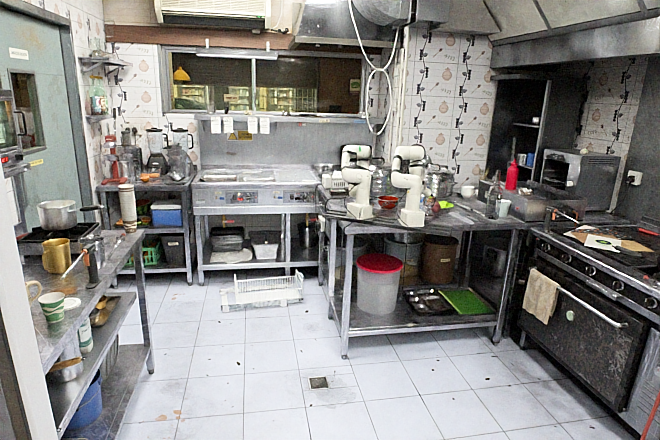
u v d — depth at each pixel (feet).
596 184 9.752
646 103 9.173
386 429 7.016
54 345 4.024
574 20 8.232
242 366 8.519
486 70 11.583
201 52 11.517
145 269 11.588
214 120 11.778
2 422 1.652
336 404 7.557
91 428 5.945
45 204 6.366
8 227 1.583
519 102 11.891
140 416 7.083
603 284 7.041
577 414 7.450
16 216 7.099
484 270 12.033
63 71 9.396
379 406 7.542
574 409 7.573
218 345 9.196
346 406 7.516
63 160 9.357
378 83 13.482
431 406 7.579
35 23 8.137
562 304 7.870
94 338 6.090
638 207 9.449
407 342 9.565
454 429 7.054
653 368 6.142
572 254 7.501
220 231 13.163
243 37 12.302
